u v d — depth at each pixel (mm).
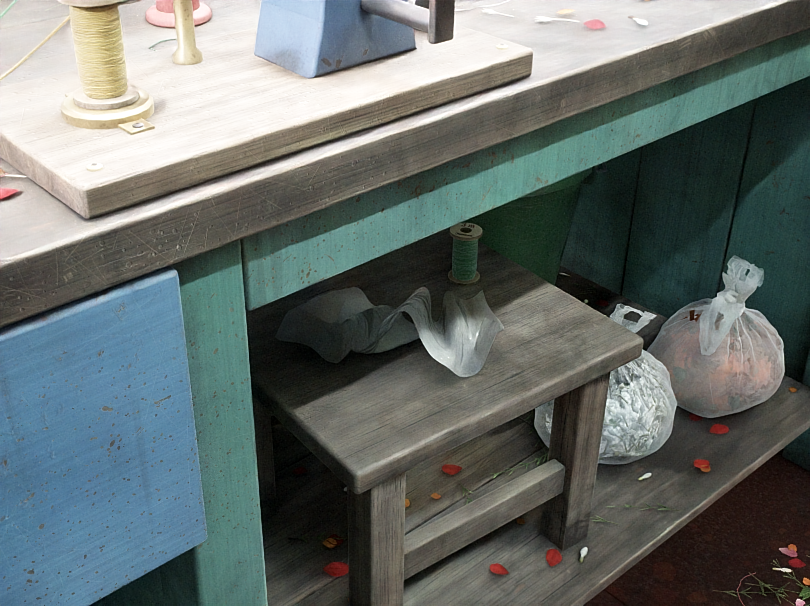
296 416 902
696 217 1455
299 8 604
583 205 1606
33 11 777
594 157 770
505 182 710
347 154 572
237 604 695
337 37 605
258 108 566
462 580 1091
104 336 512
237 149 531
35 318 487
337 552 1124
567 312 1049
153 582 784
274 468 1239
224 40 665
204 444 614
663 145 1455
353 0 602
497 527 1043
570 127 735
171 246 517
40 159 508
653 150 1471
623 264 1587
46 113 556
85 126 539
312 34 599
